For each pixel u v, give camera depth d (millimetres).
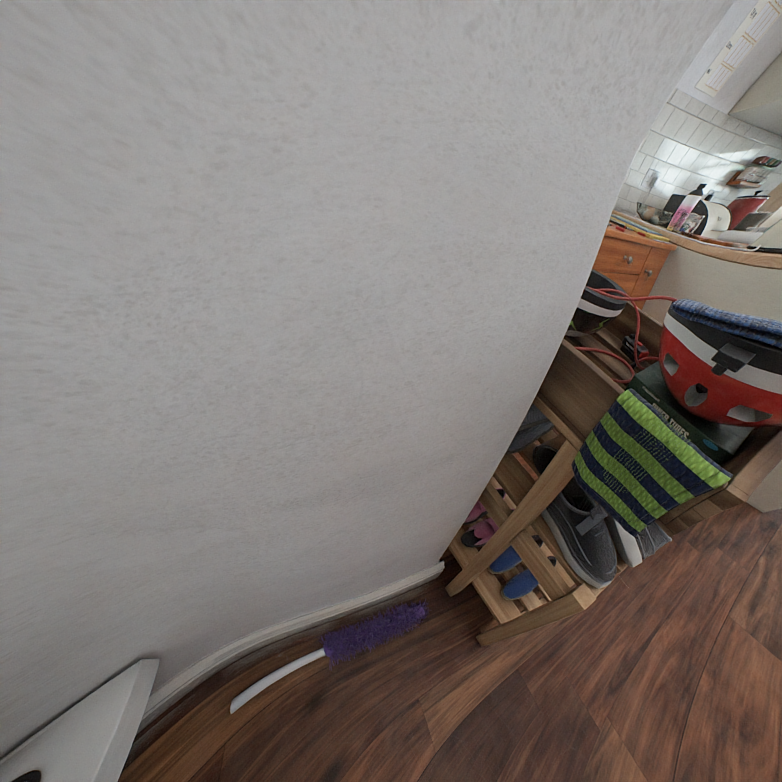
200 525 258
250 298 162
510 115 152
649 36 161
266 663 608
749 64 1274
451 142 152
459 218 189
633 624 761
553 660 680
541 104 154
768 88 1330
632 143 203
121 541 221
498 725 586
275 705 564
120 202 103
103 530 205
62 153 93
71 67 87
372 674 623
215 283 146
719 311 265
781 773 654
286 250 155
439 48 118
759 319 249
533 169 184
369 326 212
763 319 249
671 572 888
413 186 162
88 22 85
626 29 152
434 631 721
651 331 517
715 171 1671
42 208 98
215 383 182
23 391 129
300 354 200
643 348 512
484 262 221
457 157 160
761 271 1003
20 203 97
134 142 96
